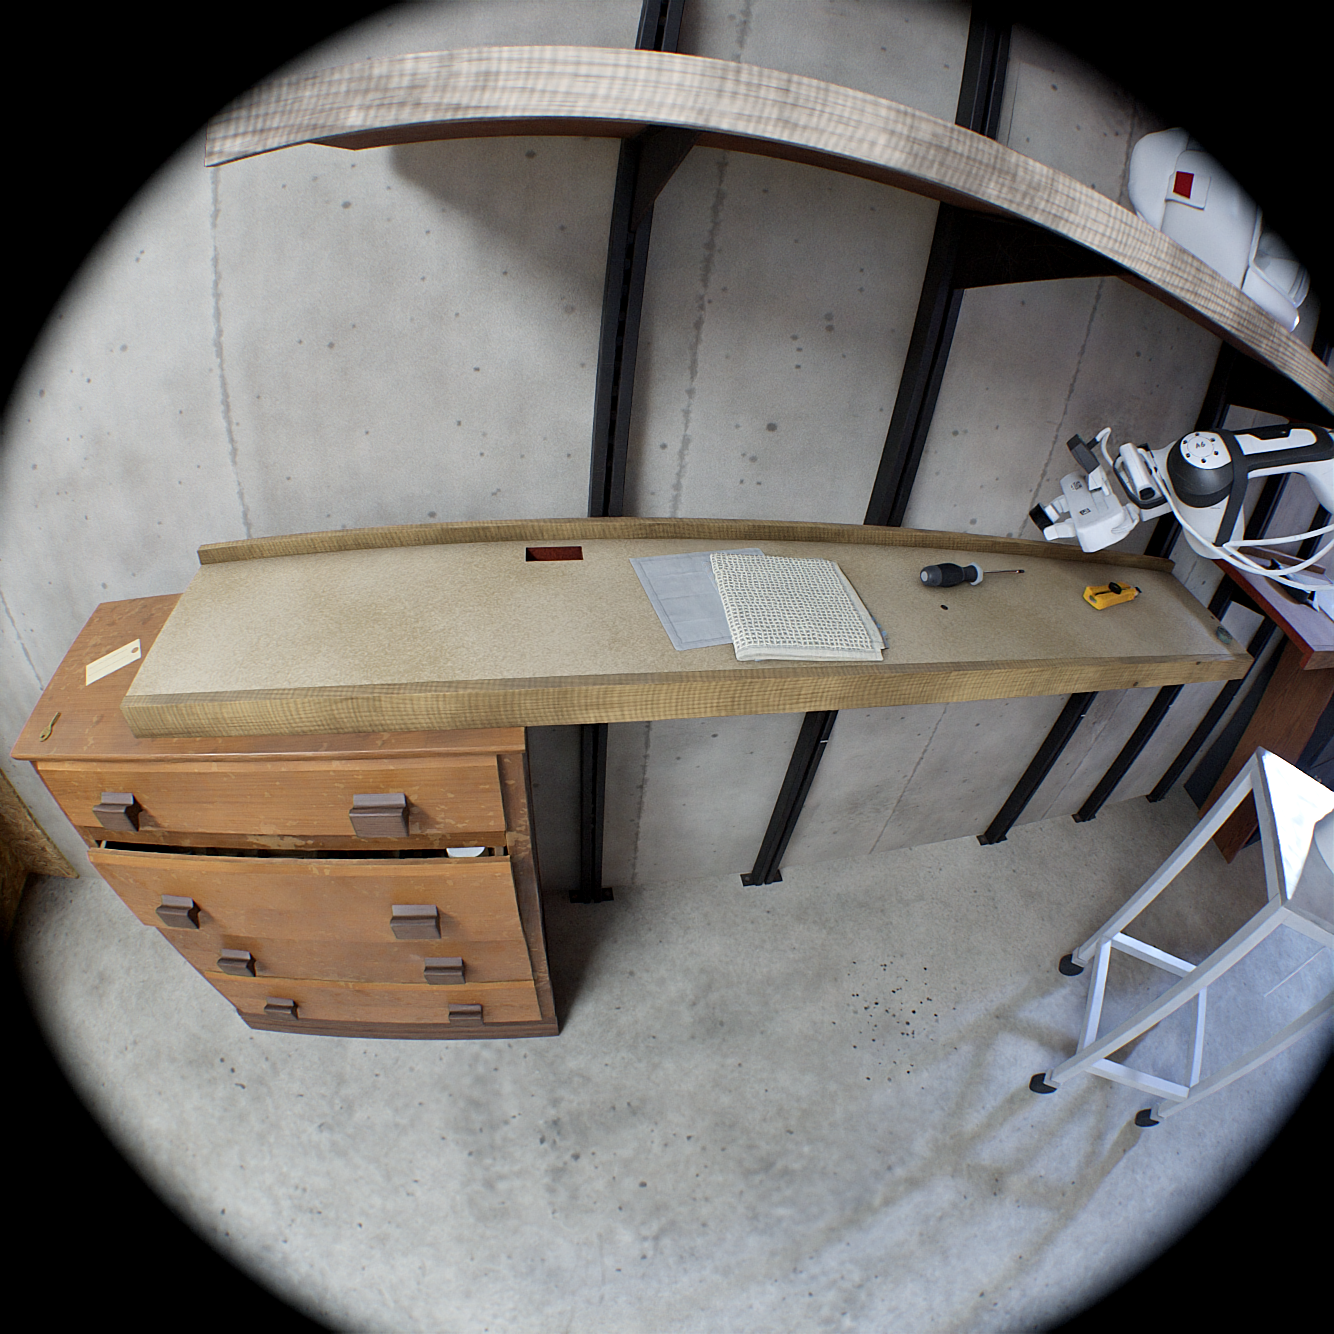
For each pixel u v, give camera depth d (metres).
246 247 0.504
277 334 0.594
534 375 0.723
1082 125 0.540
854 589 0.815
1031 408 0.868
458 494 0.805
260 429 0.666
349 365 0.651
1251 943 0.672
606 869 1.435
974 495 0.963
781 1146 1.051
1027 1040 1.240
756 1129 1.078
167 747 0.535
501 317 0.664
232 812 0.610
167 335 0.534
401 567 0.735
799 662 0.688
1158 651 0.834
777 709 0.693
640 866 1.451
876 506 0.914
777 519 0.932
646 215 0.580
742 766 1.284
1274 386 0.718
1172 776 1.801
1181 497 0.597
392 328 0.637
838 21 0.449
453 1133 0.984
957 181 0.310
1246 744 1.625
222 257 0.500
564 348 0.709
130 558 0.708
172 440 0.627
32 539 0.613
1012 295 0.736
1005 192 0.315
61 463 0.568
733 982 1.333
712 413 0.805
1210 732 1.665
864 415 0.842
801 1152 1.042
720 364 0.761
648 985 1.305
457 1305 0.702
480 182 0.544
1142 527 1.075
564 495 0.842
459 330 0.662
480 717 0.618
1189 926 1.485
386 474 0.760
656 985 1.307
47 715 0.518
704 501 0.891
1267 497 1.050
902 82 0.513
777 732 1.238
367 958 0.867
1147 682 0.833
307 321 0.597
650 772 1.241
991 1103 1.121
